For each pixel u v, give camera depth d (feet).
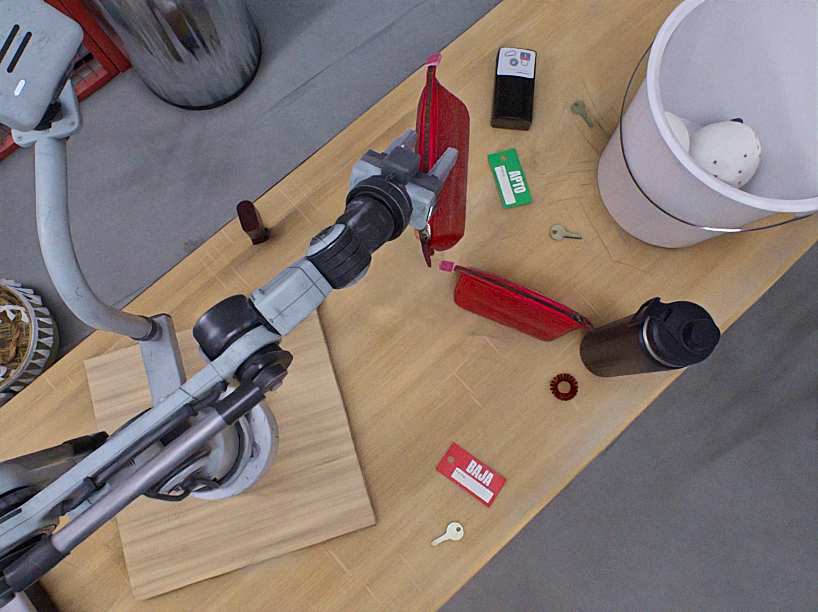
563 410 2.654
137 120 6.068
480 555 2.537
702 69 2.561
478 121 2.911
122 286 5.744
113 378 2.611
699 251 2.796
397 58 6.221
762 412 5.567
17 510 1.216
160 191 5.927
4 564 1.129
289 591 2.504
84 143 6.016
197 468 1.871
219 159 5.996
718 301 2.752
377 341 2.705
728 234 2.813
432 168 1.753
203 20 4.959
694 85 2.671
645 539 5.348
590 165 2.872
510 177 2.845
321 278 1.441
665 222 2.471
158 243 5.827
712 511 5.398
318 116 6.092
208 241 2.787
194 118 6.077
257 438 2.423
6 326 5.659
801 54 2.294
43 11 1.372
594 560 5.312
